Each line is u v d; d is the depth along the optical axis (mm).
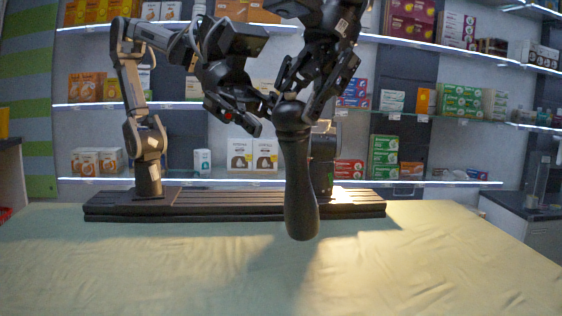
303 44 1513
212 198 765
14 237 469
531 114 1715
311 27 445
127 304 407
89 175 1150
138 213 669
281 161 1625
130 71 668
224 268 555
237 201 766
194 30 1278
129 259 522
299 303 491
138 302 418
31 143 1161
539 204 1760
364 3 479
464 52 1495
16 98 1071
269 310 464
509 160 2033
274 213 782
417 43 1420
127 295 426
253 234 701
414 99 1663
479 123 1901
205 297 467
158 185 707
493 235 823
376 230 793
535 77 1942
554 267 669
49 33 1068
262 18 1231
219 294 481
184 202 719
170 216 692
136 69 685
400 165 1673
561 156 1946
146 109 686
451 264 660
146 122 698
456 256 696
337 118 1655
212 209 722
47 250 472
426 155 1762
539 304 532
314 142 800
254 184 1368
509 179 2071
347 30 452
